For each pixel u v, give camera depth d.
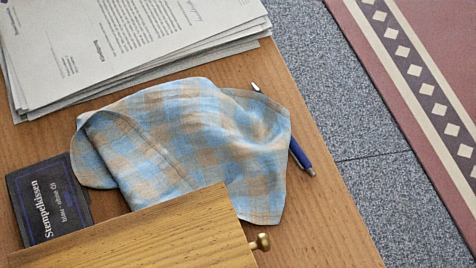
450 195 1.709
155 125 0.934
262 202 0.874
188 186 0.896
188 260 0.745
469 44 1.912
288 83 0.961
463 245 1.653
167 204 0.777
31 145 0.942
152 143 0.927
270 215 0.863
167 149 0.921
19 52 0.998
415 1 1.993
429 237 1.669
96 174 0.906
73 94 0.962
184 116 0.914
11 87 0.973
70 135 0.945
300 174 0.896
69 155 0.912
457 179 1.727
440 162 1.752
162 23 1.003
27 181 0.898
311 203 0.877
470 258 1.636
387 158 1.775
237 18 0.998
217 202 0.774
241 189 0.887
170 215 0.771
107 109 0.945
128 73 0.971
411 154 1.775
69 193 0.886
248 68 0.976
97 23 1.012
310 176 0.894
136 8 1.019
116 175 0.888
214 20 0.999
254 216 0.860
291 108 0.942
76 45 0.996
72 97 0.965
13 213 0.897
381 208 1.713
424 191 1.725
